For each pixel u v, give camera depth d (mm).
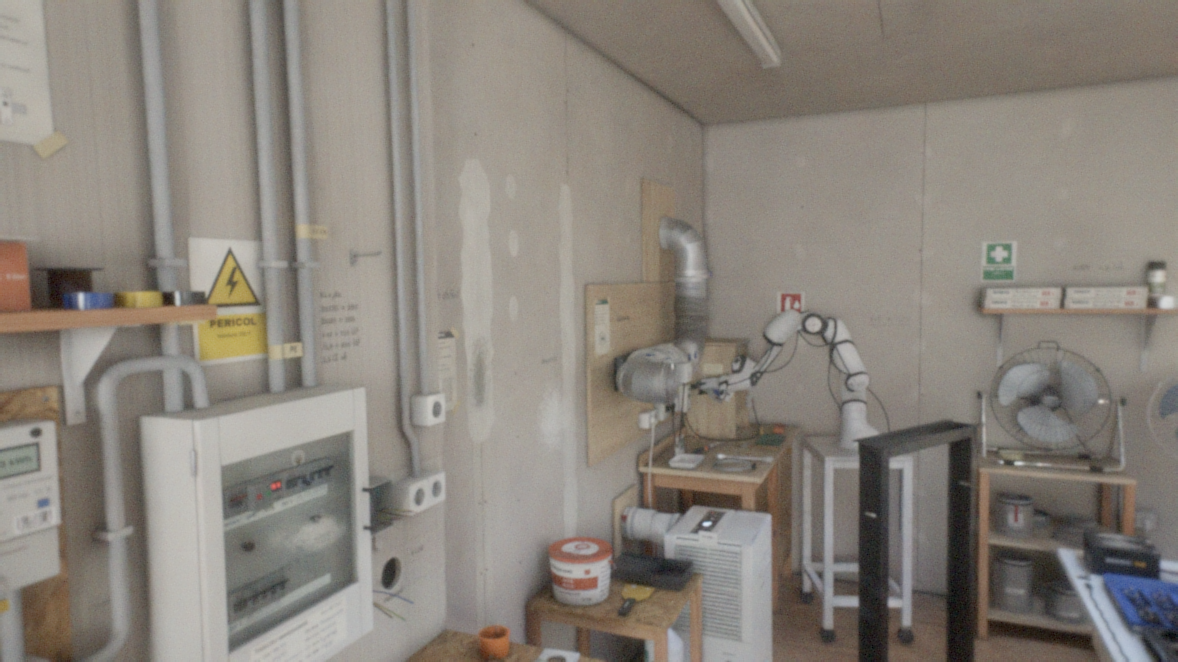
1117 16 2621
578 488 2769
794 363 4181
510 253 2277
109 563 1040
